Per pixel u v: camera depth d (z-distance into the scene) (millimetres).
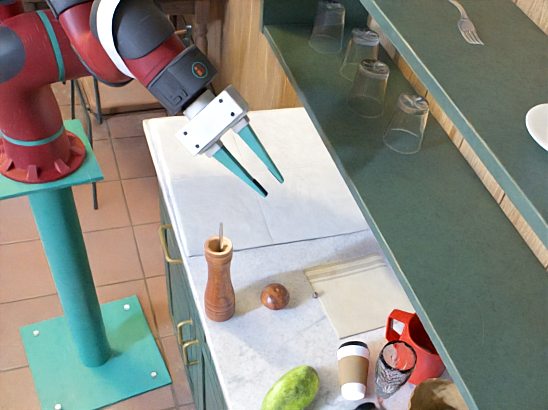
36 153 1345
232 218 1395
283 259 1356
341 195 1519
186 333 1797
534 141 695
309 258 1374
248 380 1148
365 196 1015
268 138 1604
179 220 1355
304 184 1519
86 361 2047
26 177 1360
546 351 883
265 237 1380
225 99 852
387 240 960
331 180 1546
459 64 773
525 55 828
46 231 1556
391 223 986
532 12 905
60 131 1365
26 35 1102
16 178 1352
